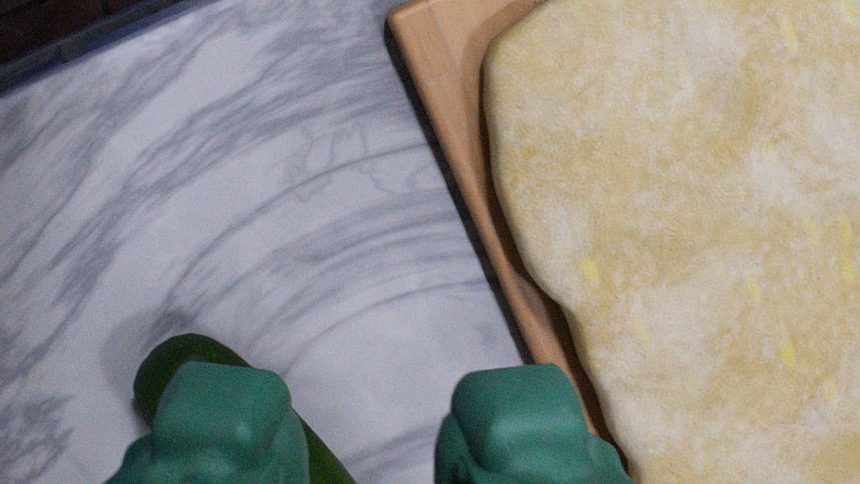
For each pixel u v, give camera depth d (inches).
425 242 20.20
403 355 20.43
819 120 19.72
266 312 19.78
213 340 18.78
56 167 18.66
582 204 19.03
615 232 19.21
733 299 19.94
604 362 19.69
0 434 19.10
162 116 18.91
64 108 18.55
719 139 19.42
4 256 18.69
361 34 19.41
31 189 18.62
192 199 19.22
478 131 19.43
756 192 19.70
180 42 18.79
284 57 19.19
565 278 19.22
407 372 20.49
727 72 19.22
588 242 19.17
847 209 20.16
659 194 19.27
